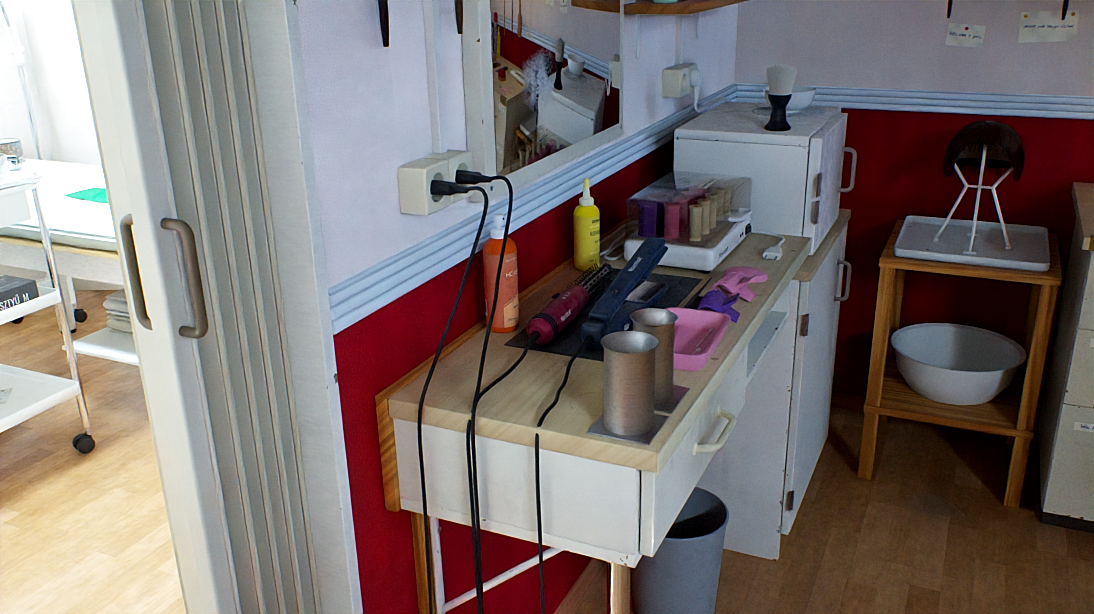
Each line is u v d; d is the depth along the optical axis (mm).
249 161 1099
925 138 2625
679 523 2129
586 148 1763
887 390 2588
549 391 1289
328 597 1310
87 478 2673
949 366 2695
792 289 2012
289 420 1215
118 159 1017
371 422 1291
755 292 1636
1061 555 2247
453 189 1268
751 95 2774
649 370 1142
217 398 1105
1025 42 2448
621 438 1156
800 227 2022
